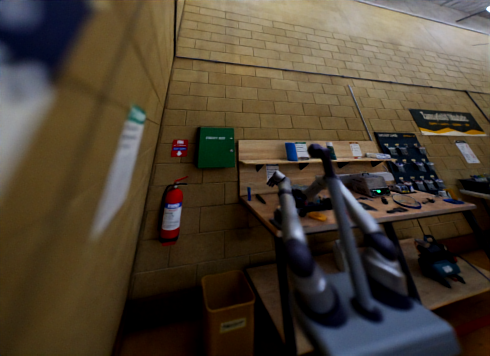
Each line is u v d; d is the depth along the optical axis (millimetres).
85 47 230
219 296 1086
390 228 1190
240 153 1706
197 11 2580
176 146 1604
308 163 1691
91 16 229
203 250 1306
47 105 178
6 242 154
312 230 1032
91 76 257
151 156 1298
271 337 1020
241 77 2190
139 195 971
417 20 4588
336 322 535
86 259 345
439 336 521
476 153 2618
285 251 658
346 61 2914
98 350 566
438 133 2609
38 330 223
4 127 135
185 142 1641
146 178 1186
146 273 1176
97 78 276
